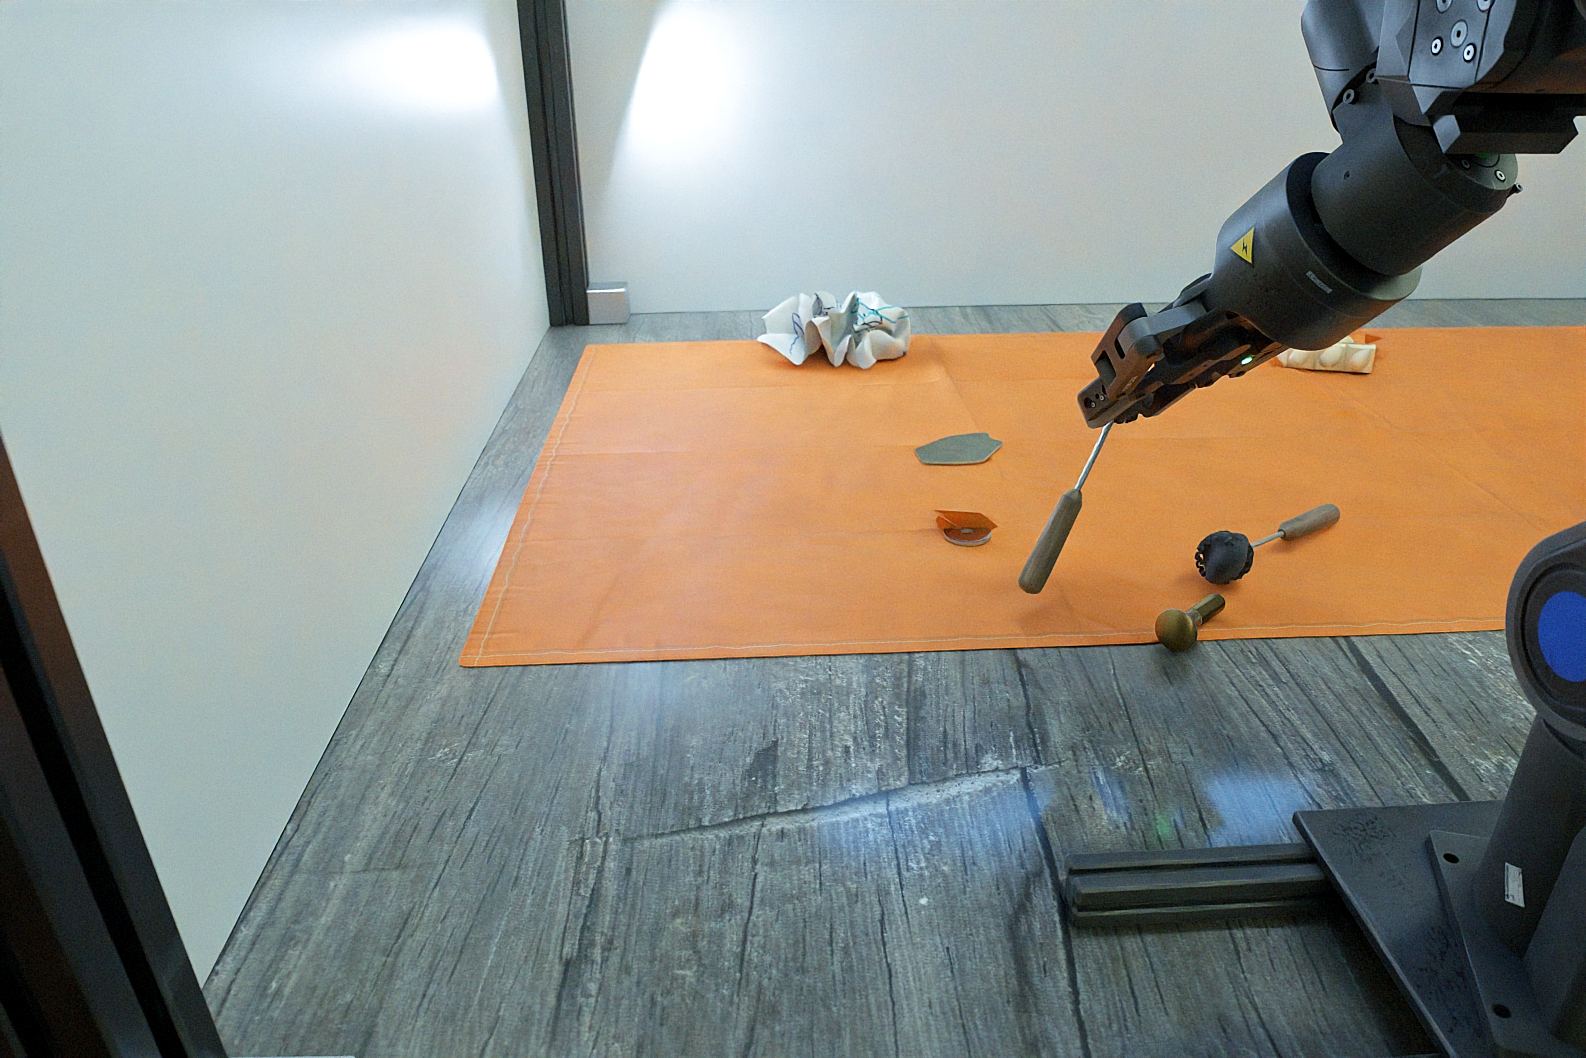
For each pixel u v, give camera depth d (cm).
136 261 35.9
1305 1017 37.0
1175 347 52.7
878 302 99.8
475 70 83.5
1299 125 110.6
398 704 54.3
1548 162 113.0
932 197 112.7
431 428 69.9
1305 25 45.7
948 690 54.8
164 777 36.8
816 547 68.5
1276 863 41.3
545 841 45.5
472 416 80.5
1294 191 45.1
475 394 81.6
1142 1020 37.1
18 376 29.7
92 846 26.7
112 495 34.2
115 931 28.0
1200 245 115.9
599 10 103.6
